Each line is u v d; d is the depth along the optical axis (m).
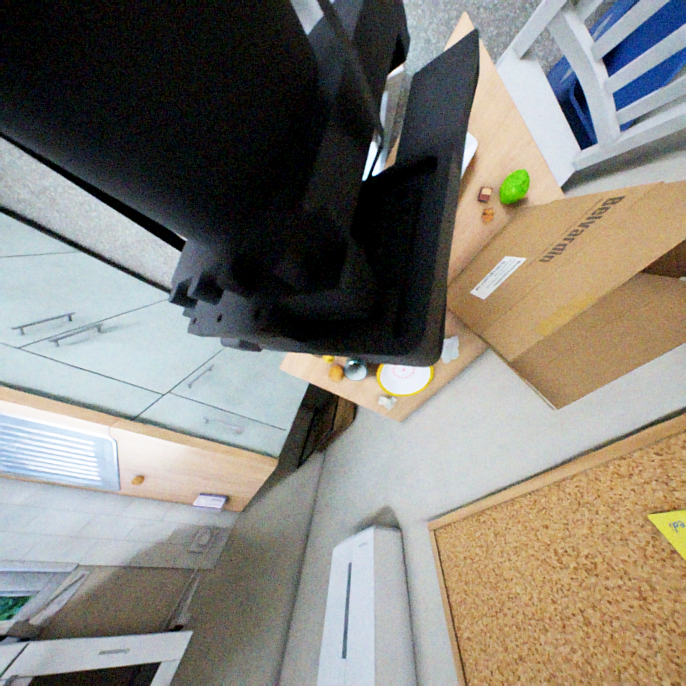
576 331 0.398
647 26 0.591
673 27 0.567
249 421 0.902
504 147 0.408
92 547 0.762
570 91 0.583
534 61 0.516
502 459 0.504
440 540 0.526
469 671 0.370
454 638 0.405
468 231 0.493
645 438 0.326
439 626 0.448
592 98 0.499
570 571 0.328
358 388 0.795
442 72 0.056
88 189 0.051
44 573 0.699
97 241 1.049
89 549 0.756
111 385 0.700
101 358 0.735
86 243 1.051
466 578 0.440
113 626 0.692
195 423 0.772
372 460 1.002
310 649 0.742
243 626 0.848
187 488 0.884
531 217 0.416
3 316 0.655
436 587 0.491
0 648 0.443
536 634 0.327
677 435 0.306
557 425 0.444
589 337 0.375
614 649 0.268
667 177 0.497
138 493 0.887
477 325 0.377
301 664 0.743
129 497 0.894
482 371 0.691
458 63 0.054
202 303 0.060
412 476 0.729
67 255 0.920
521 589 0.364
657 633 0.250
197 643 0.762
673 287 0.317
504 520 0.433
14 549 0.677
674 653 0.237
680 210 0.212
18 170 0.881
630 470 0.326
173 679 0.692
